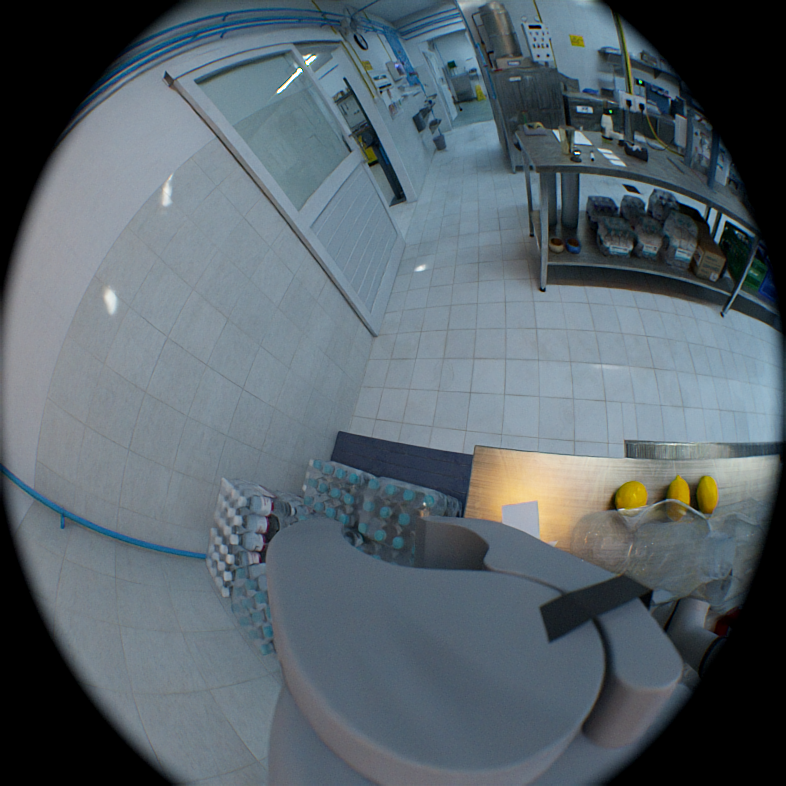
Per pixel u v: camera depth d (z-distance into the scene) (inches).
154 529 20.68
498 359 51.07
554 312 47.65
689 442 19.84
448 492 40.62
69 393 9.48
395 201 110.79
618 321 37.64
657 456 24.78
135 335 19.14
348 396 64.14
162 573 17.55
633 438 29.26
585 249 39.57
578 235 41.74
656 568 6.15
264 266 38.39
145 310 20.09
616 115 25.60
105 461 14.72
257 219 34.96
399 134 81.54
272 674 14.18
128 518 16.90
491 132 110.71
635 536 8.21
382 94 64.93
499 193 75.22
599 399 35.96
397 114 77.98
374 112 64.39
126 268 15.87
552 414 40.63
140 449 20.30
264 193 34.86
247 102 23.65
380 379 65.60
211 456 31.47
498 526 2.76
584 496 11.47
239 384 36.32
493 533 2.51
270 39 16.79
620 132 33.48
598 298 42.15
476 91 179.77
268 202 36.18
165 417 24.32
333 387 58.69
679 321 26.34
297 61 27.12
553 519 12.09
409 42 76.82
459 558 2.91
